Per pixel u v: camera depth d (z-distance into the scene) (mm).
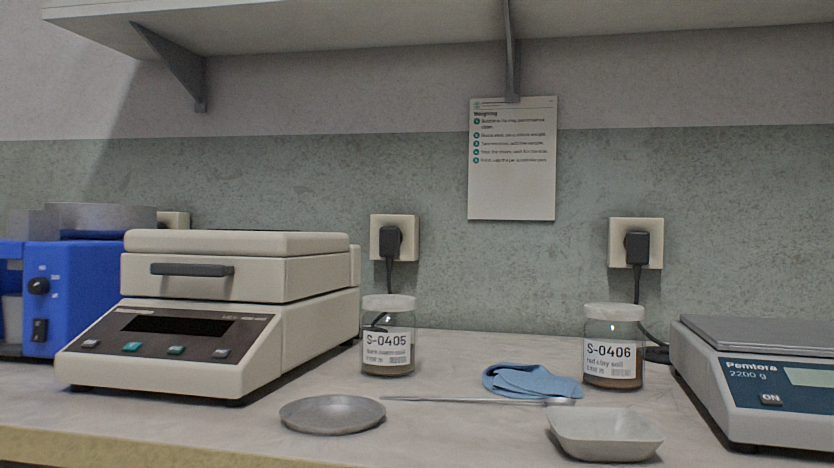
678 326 680
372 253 1002
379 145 1049
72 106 1198
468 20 896
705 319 666
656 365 761
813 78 891
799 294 896
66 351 584
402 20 901
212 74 1125
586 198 967
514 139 985
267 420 513
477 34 958
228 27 947
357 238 1059
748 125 912
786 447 471
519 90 977
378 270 1050
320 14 883
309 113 1079
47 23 1212
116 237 835
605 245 961
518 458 437
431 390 620
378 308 663
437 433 488
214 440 462
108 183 1179
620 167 955
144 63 1159
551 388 603
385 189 1046
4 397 566
